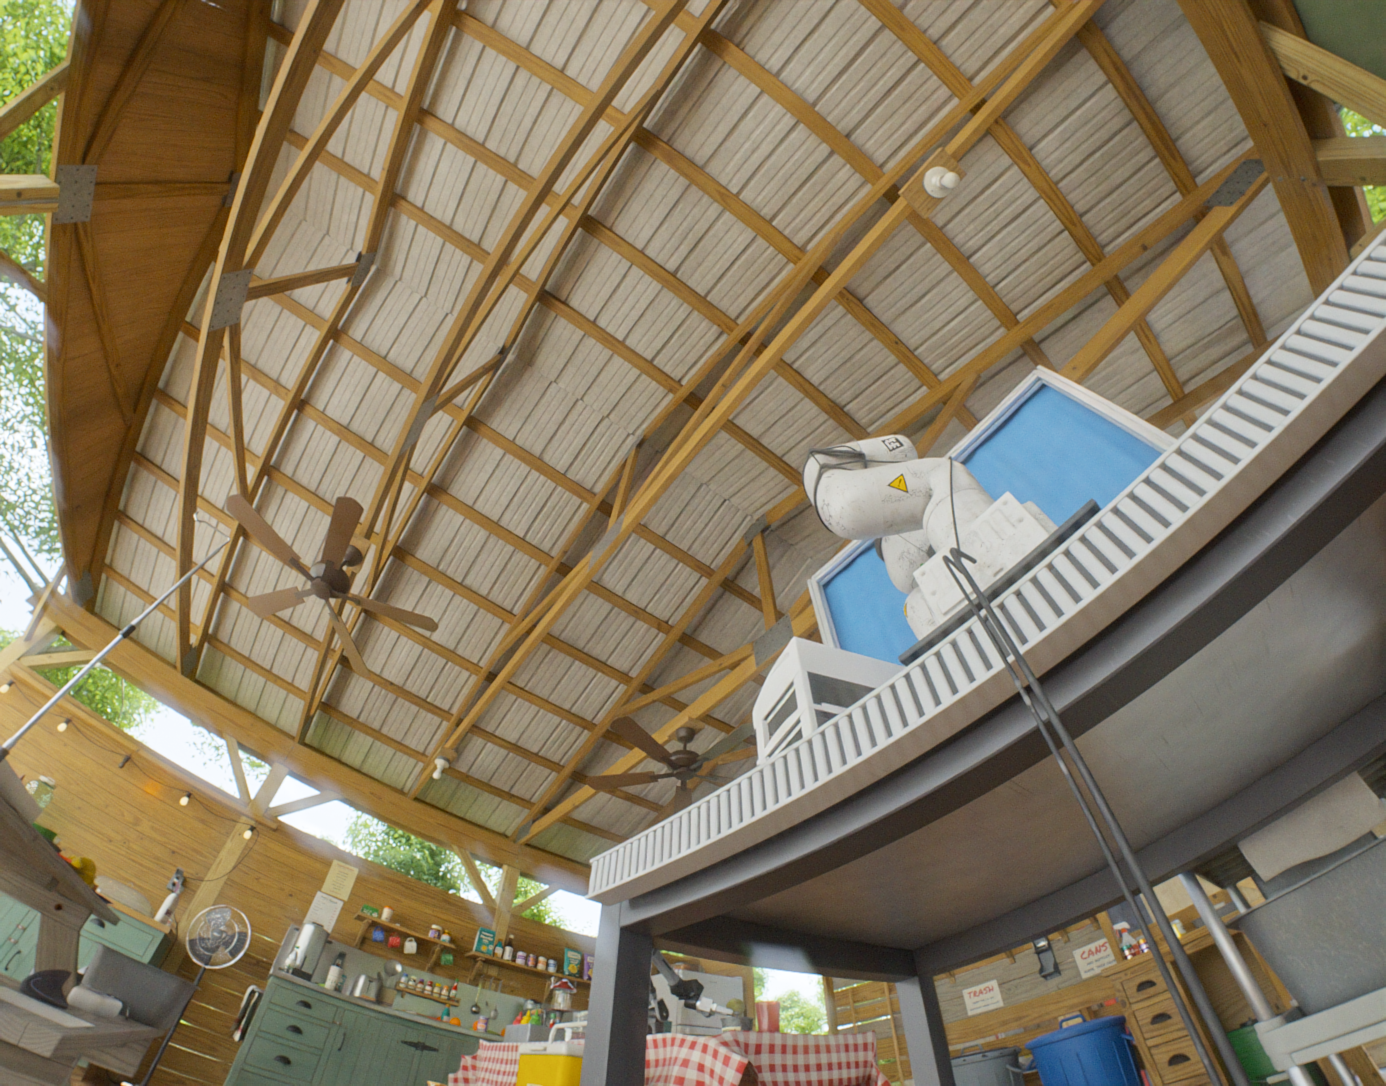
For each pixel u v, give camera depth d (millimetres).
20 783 662
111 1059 924
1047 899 551
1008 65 1609
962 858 453
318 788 3750
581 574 2751
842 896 497
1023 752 273
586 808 4871
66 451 2366
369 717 4168
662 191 2540
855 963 577
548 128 2361
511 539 3894
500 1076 1643
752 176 2409
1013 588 282
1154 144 1705
